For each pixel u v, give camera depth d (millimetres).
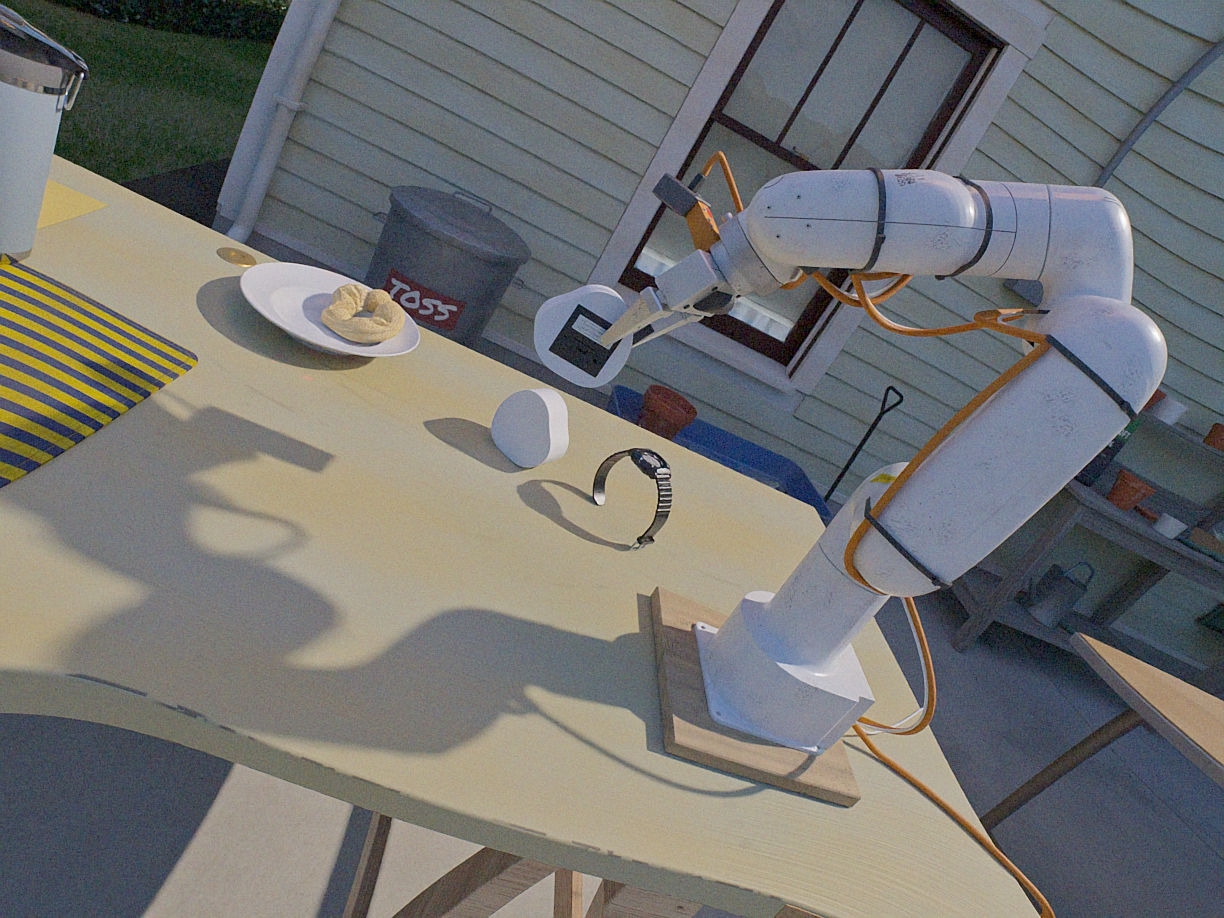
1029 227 500
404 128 2439
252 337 831
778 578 943
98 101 3504
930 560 470
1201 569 2629
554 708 559
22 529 452
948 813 658
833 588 595
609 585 744
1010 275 532
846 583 589
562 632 645
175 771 1017
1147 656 3459
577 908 864
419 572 623
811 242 525
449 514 718
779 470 2776
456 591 625
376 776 430
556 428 851
